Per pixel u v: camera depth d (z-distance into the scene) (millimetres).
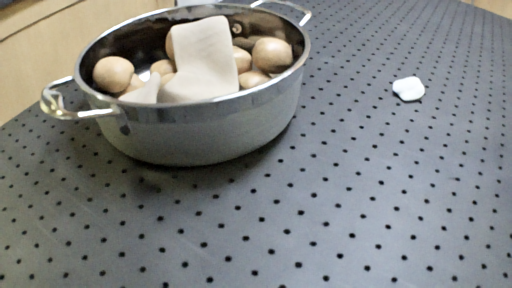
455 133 422
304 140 420
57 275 290
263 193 362
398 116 451
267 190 365
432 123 438
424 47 611
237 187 369
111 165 399
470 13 791
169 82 405
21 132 455
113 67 424
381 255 300
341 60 565
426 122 440
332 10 743
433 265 286
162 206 353
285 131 434
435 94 490
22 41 627
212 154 372
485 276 269
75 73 378
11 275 285
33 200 359
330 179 373
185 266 310
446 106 467
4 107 644
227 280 291
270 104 365
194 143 357
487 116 449
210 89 426
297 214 341
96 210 349
